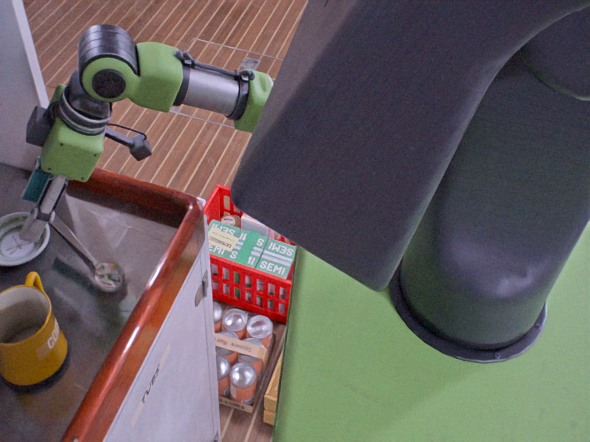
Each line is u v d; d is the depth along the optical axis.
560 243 0.264
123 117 2.543
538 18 0.126
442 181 0.262
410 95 0.145
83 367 0.823
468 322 0.290
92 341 0.848
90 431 0.747
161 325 0.904
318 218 0.180
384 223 0.175
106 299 0.893
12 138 1.006
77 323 0.865
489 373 0.297
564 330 0.315
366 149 0.159
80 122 0.760
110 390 0.777
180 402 1.121
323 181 0.170
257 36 2.963
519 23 0.127
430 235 0.280
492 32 0.130
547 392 0.292
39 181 0.898
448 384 0.293
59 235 0.964
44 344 0.768
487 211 0.263
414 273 0.303
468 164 0.250
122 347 0.805
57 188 0.812
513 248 0.270
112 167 2.355
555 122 0.227
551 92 0.219
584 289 0.332
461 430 0.279
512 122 0.231
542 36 0.184
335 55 0.144
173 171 2.356
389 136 0.154
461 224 0.270
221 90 0.789
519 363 0.302
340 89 0.149
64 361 0.816
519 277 0.273
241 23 3.028
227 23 3.023
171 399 1.062
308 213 0.180
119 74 0.715
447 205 0.267
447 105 0.144
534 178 0.246
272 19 3.064
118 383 0.797
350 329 0.310
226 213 2.233
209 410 1.364
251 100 0.796
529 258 0.270
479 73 0.137
